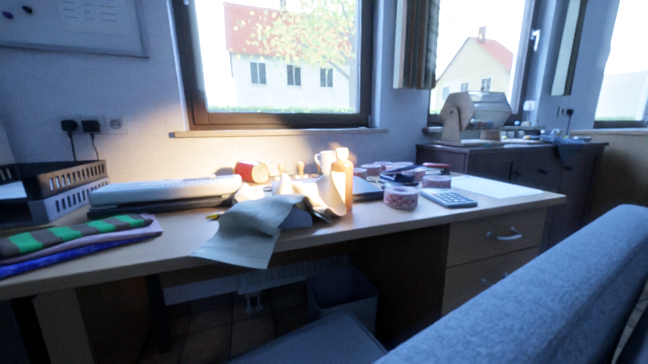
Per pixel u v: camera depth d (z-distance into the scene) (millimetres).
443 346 76
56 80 951
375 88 1454
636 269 147
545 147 1355
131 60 1013
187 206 676
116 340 863
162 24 1023
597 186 1643
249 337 1157
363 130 1355
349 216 624
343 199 650
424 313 836
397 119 1480
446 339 78
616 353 1065
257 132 1174
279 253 1186
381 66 1379
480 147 1277
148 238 512
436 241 753
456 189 877
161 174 1129
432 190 793
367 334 622
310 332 612
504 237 731
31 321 439
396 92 1442
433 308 791
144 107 1058
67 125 957
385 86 1411
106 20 955
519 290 101
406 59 1338
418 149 1535
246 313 1305
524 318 88
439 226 735
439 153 1373
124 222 522
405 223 592
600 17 1885
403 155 1546
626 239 149
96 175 871
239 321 1253
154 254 447
